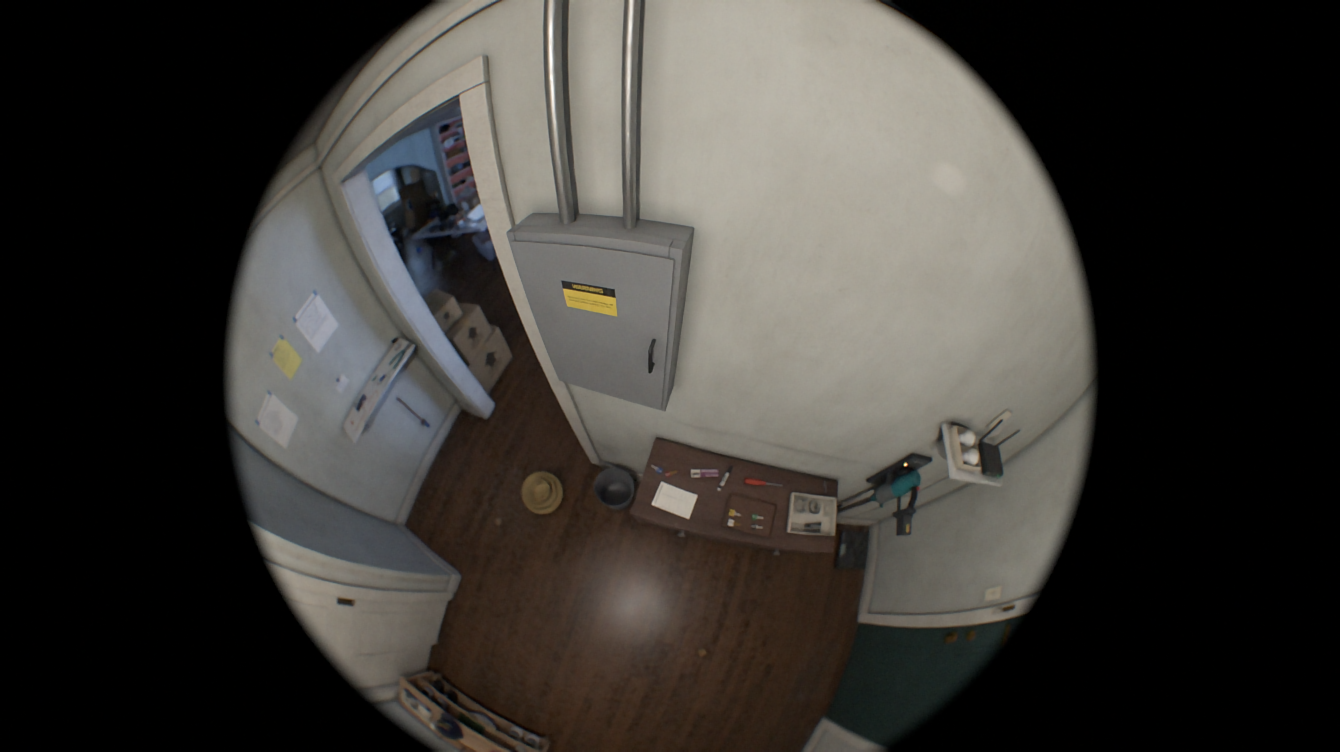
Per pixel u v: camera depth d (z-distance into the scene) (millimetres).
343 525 667
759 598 1392
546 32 157
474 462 1841
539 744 484
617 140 358
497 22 129
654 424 1147
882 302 437
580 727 715
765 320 583
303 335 566
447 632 996
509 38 172
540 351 923
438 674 690
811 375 666
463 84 232
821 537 956
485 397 1993
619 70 249
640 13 153
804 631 1201
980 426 532
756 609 1345
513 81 259
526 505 1621
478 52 182
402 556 969
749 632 1246
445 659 831
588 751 549
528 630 1175
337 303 773
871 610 1113
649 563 1546
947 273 316
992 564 390
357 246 729
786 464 1118
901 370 539
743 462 1168
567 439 2026
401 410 1442
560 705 827
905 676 417
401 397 1430
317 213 418
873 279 411
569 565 1497
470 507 1631
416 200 4186
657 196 433
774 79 214
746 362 706
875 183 280
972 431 532
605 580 1460
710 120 300
